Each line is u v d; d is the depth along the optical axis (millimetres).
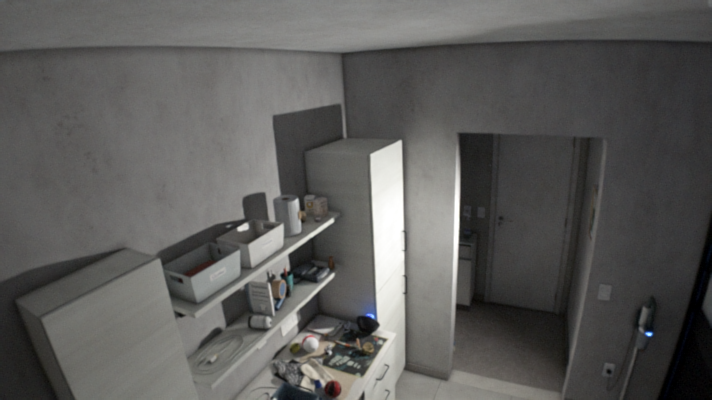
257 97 2021
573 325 3241
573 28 1565
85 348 1059
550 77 2235
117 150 1339
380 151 2399
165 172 1545
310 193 2540
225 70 1793
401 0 957
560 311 3981
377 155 2361
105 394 1118
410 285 3114
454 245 2860
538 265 3954
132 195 1413
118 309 1164
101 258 1310
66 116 1151
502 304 4271
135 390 1225
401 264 2963
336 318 2766
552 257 3864
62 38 948
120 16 817
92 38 1039
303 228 2218
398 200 2775
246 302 2075
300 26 1319
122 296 1177
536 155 3657
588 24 1417
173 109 1550
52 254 1143
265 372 2216
